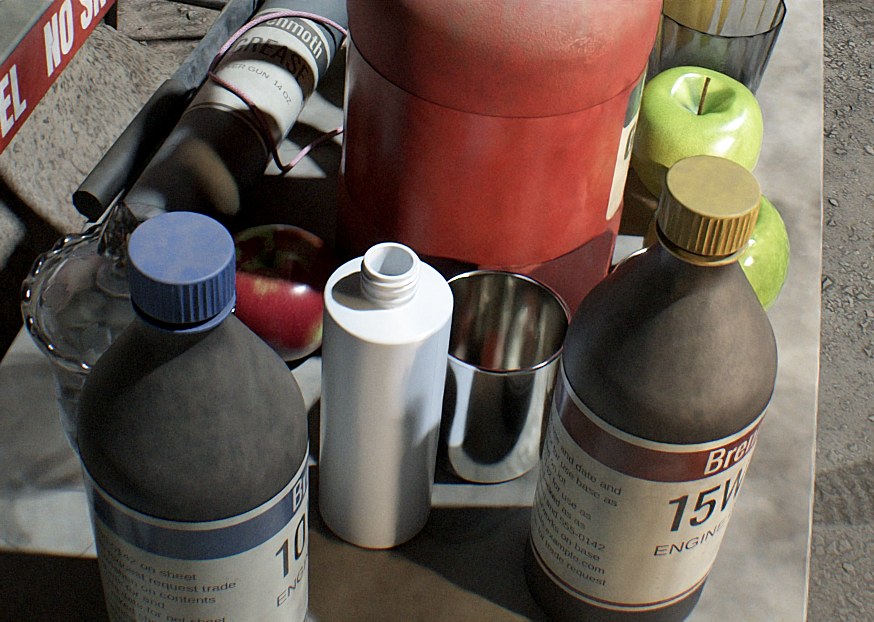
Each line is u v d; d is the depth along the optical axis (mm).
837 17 2655
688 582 579
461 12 635
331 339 569
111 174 806
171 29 2412
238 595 496
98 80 1801
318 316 703
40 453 653
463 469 666
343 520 622
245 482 466
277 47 864
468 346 705
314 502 651
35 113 1639
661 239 510
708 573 603
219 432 462
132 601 502
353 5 679
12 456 649
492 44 633
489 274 680
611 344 523
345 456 597
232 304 462
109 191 800
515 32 633
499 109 651
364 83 686
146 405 459
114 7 2302
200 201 750
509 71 638
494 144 662
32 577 591
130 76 1875
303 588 539
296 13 891
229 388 465
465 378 634
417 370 568
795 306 797
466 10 634
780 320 787
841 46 2571
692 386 511
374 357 559
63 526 618
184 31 2411
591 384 526
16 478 638
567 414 545
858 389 1855
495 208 682
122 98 1825
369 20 664
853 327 1957
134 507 465
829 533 1643
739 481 558
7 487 632
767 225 741
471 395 638
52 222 1594
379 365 561
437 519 650
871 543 1631
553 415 563
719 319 513
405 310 566
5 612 572
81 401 483
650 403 513
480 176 672
